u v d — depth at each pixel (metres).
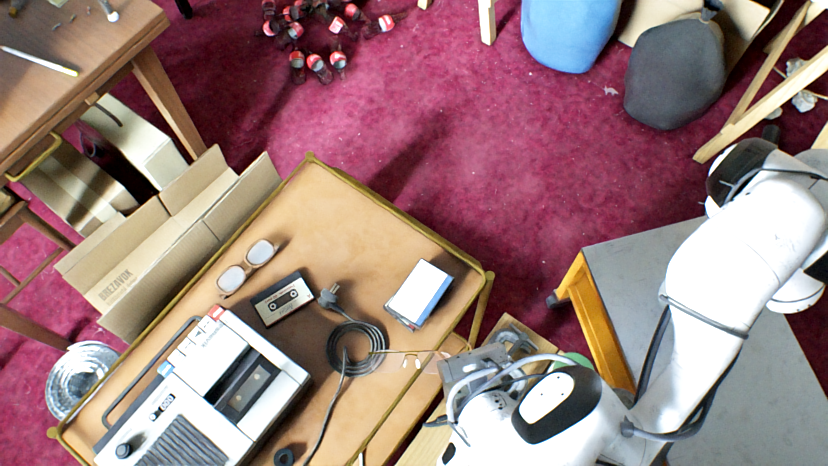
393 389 1.049
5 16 1.330
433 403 1.721
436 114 2.106
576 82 2.145
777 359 1.350
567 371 0.711
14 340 1.824
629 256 1.456
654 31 1.829
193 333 1.046
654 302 1.409
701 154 1.970
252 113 2.127
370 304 1.111
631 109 2.025
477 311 1.289
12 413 1.738
